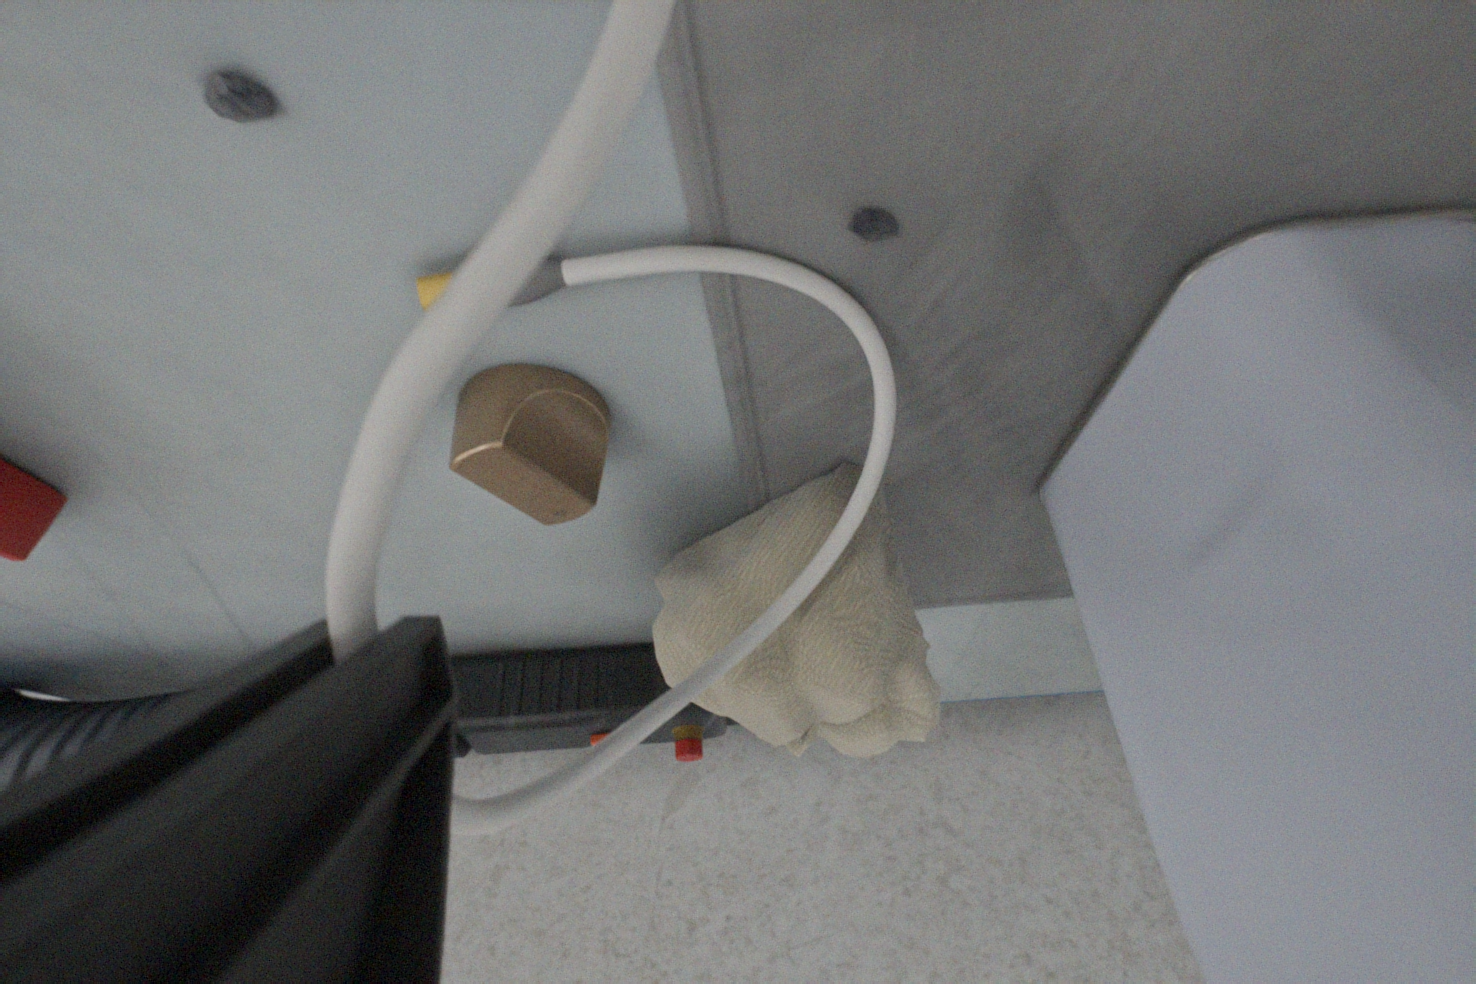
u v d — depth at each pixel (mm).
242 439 213
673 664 235
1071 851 407
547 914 419
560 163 69
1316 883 141
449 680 98
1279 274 157
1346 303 149
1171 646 177
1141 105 141
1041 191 155
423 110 138
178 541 257
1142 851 403
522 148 144
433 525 254
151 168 147
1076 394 209
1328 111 146
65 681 349
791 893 411
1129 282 176
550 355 190
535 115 139
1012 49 132
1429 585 123
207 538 256
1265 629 148
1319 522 137
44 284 169
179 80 134
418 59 131
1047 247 167
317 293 171
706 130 142
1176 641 175
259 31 128
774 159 147
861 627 210
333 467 225
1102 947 383
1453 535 124
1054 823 415
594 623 323
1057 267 172
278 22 126
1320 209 162
